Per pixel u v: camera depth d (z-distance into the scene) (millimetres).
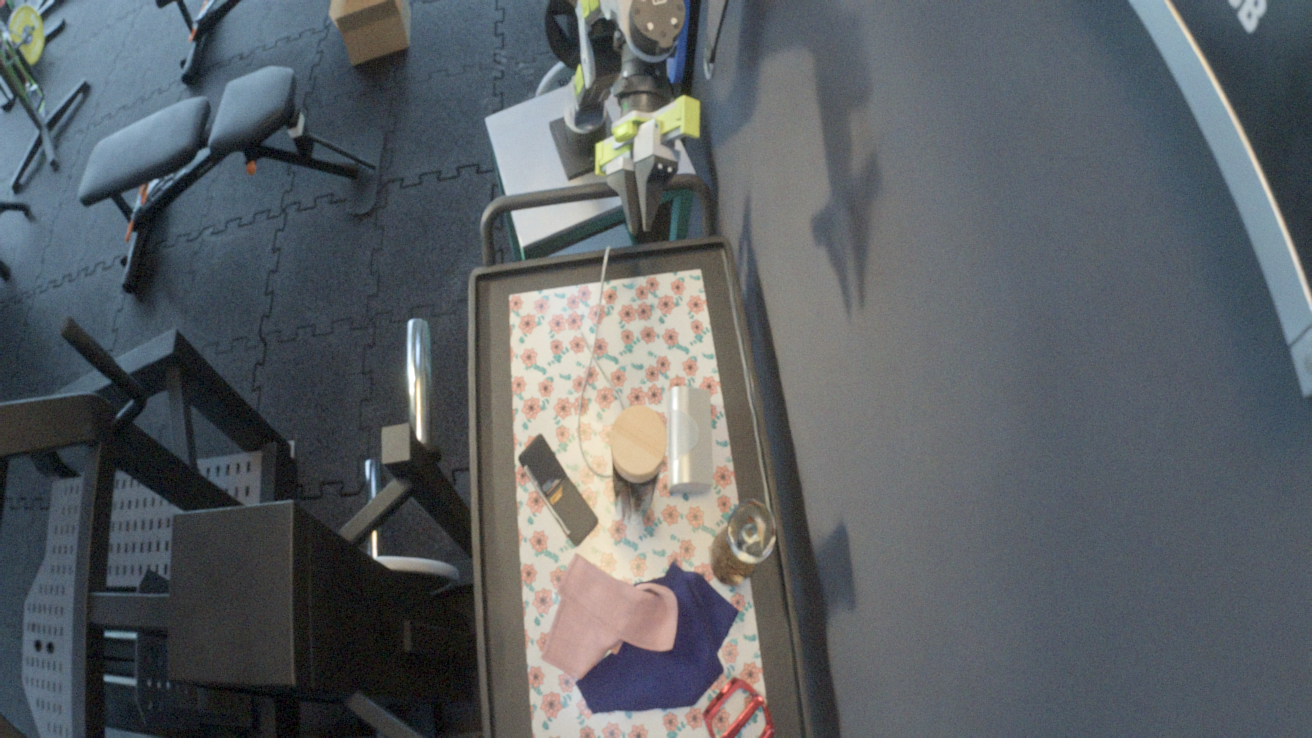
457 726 1521
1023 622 376
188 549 649
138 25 2854
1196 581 204
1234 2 145
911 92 499
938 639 511
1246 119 153
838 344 742
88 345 646
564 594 853
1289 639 128
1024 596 377
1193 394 213
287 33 2639
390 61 2507
